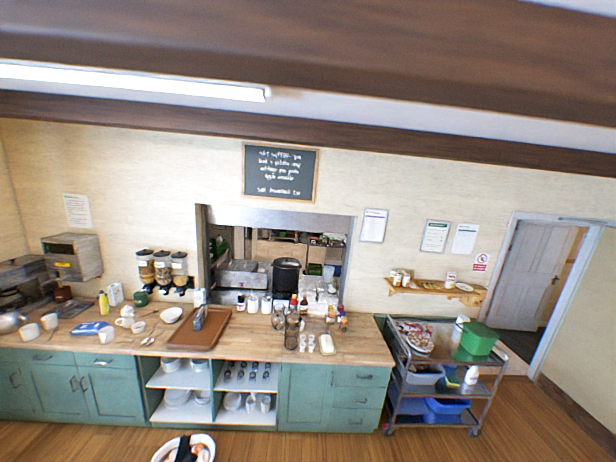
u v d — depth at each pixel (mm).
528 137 1290
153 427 1760
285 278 2367
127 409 1646
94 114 1286
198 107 1297
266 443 1729
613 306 1889
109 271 1946
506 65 416
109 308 1866
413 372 1802
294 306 1998
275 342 1667
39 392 1577
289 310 2021
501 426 2004
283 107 1170
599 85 430
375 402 1702
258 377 1777
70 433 1659
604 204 1945
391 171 1802
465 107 550
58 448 1562
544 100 464
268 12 381
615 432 1790
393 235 1951
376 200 1862
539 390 2416
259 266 2669
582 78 426
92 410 1627
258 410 1846
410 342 1744
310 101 1040
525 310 3390
